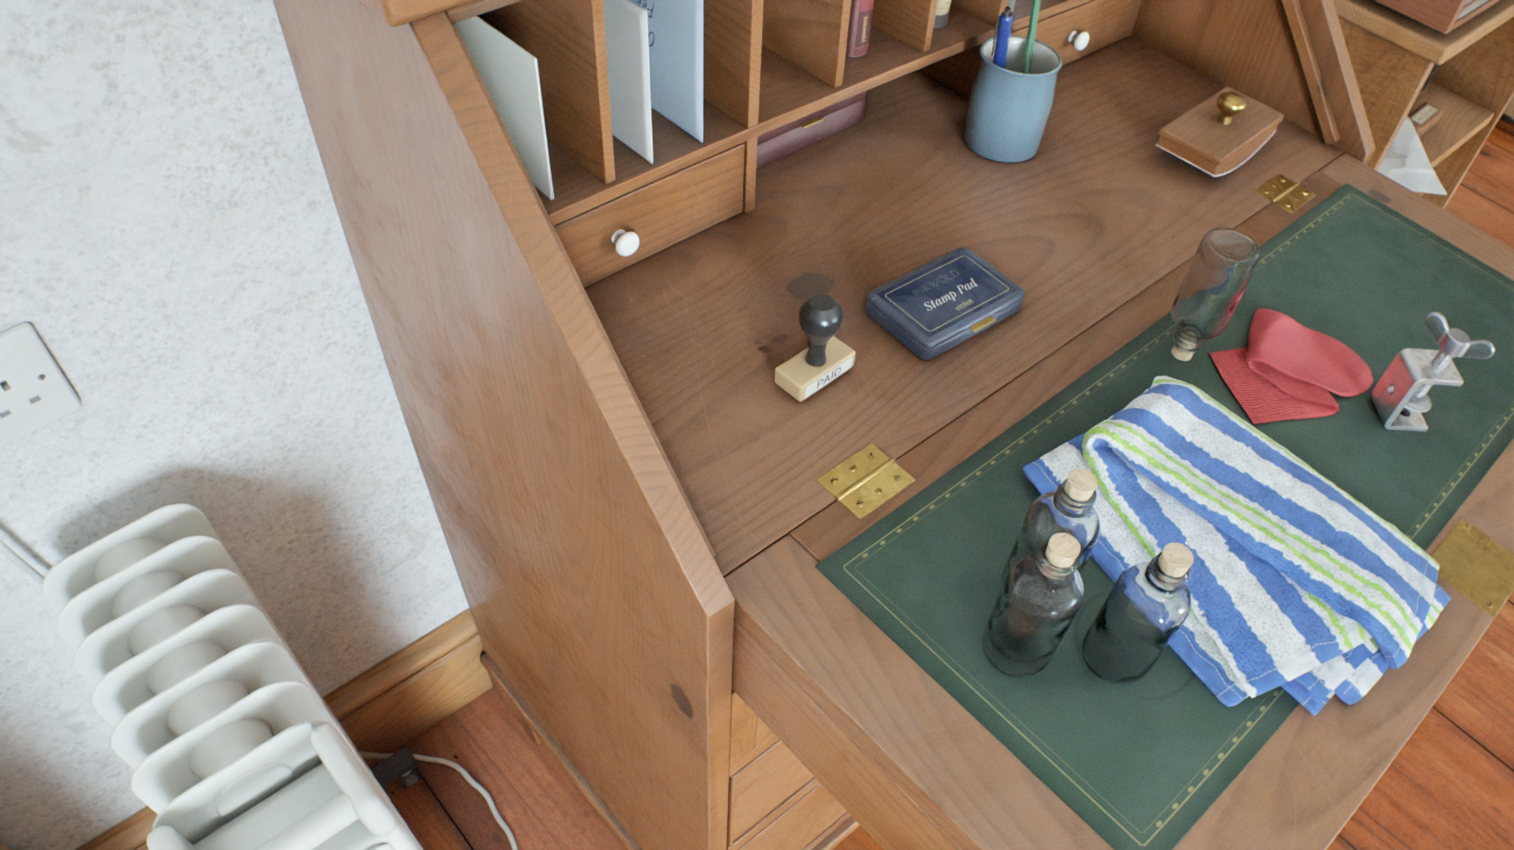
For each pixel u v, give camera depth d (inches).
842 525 24.13
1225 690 21.52
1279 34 35.76
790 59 31.65
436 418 32.65
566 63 25.45
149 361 29.58
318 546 39.52
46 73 22.81
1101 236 31.73
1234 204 33.35
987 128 33.16
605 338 21.52
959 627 22.48
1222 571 22.55
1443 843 49.71
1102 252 31.21
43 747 35.77
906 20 32.32
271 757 26.23
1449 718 54.39
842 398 26.72
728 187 30.23
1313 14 34.40
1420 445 26.68
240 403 32.86
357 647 45.13
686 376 26.97
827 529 24.03
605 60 24.44
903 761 20.45
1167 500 23.76
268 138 27.86
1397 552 23.37
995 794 20.07
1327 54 34.76
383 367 36.19
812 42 30.47
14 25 21.69
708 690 24.73
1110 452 24.38
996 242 31.22
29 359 26.52
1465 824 50.38
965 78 36.23
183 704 26.97
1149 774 20.41
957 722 21.05
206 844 25.53
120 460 30.94
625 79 26.46
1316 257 31.74
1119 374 27.77
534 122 25.10
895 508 24.51
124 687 27.41
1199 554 22.80
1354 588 22.00
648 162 27.85
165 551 29.48
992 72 31.85
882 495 24.73
